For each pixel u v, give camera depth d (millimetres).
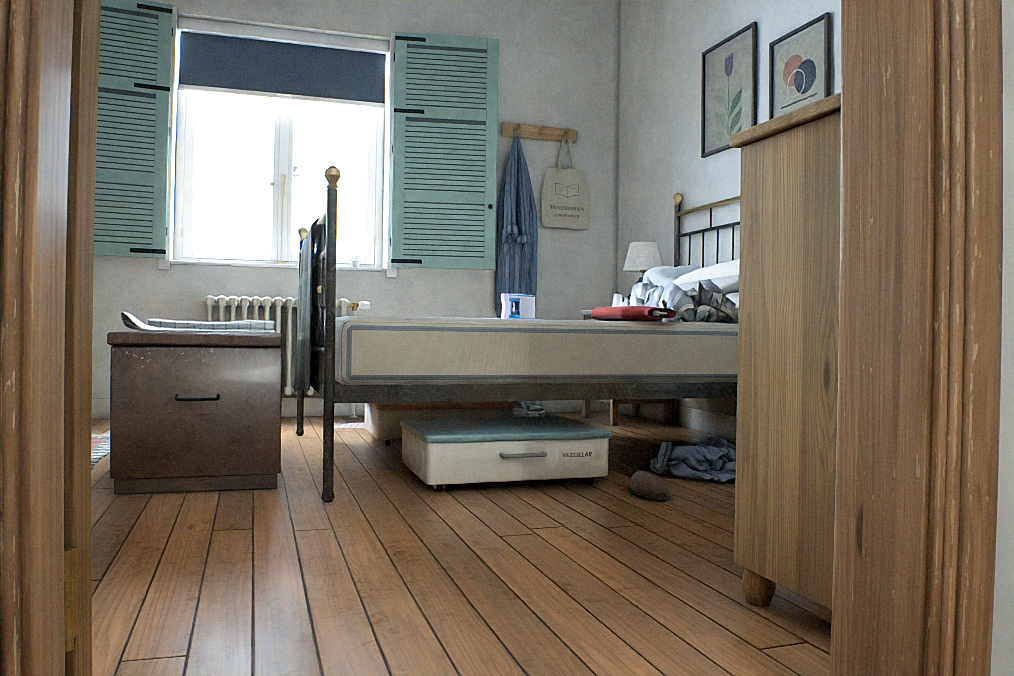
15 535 577
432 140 4610
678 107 4357
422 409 3409
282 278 4442
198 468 2375
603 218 5060
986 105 861
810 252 1301
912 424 880
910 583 877
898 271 903
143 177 4137
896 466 901
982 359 861
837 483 1016
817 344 1281
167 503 2219
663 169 4513
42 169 606
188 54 4345
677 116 4366
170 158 4241
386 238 4644
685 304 2753
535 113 4910
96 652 1189
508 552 1798
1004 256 899
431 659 1201
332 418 2282
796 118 1314
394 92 4572
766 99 3596
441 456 2412
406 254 4593
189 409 2366
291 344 4461
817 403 1279
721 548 1852
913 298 881
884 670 909
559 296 4969
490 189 4665
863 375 954
